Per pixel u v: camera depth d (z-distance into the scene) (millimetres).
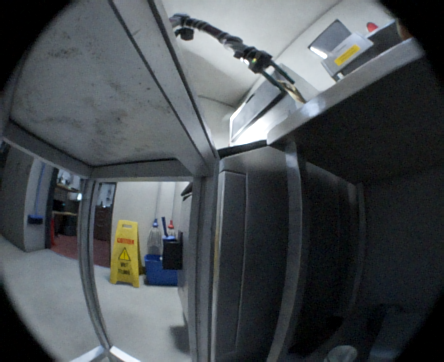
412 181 265
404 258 238
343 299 464
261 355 250
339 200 540
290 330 193
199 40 1094
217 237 298
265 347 264
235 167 336
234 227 306
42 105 63
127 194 1419
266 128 748
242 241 307
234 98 2102
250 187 342
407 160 216
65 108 94
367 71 91
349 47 174
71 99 86
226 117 2180
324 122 209
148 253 1388
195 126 149
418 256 164
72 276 641
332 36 216
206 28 306
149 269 1122
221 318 247
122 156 261
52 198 980
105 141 196
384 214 402
